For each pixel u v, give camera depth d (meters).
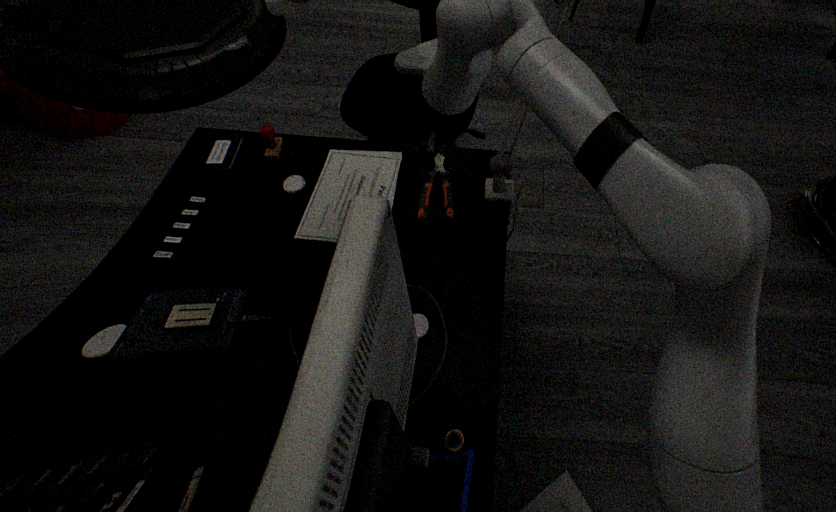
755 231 0.363
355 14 2.553
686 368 0.420
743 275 0.418
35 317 1.484
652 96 2.321
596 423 1.382
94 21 0.442
